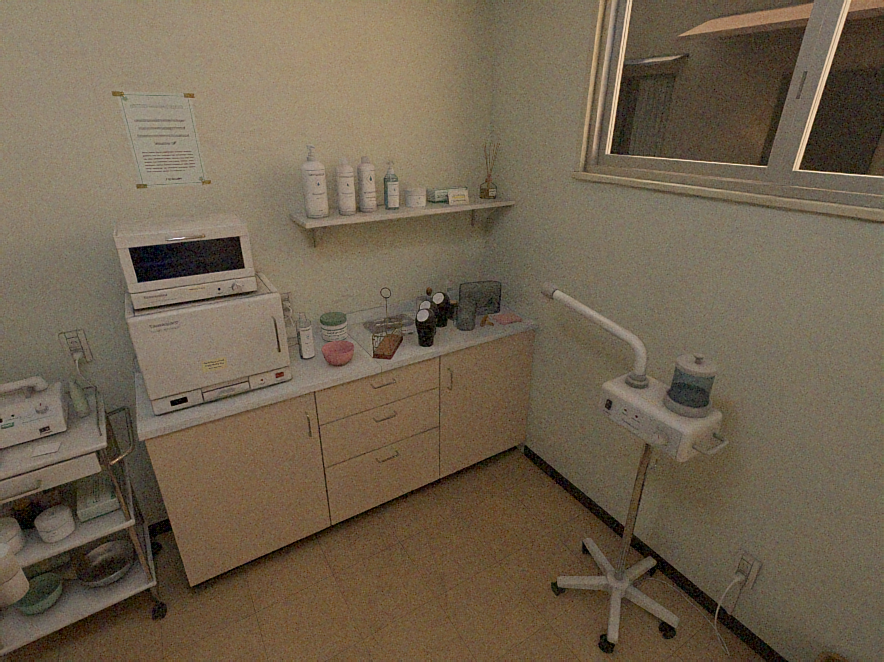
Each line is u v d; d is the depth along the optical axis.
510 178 2.204
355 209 1.881
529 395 2.439
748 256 1.391
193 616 1.754
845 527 1.330
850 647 1.389
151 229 1.402
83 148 1.498
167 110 1.574
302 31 1.700
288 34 1.680
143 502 2.009
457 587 1.862
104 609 1.780
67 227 1.547
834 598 1.396
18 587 0.664
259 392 1.677
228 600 1.811
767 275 1.359
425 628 1.714
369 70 1.868
